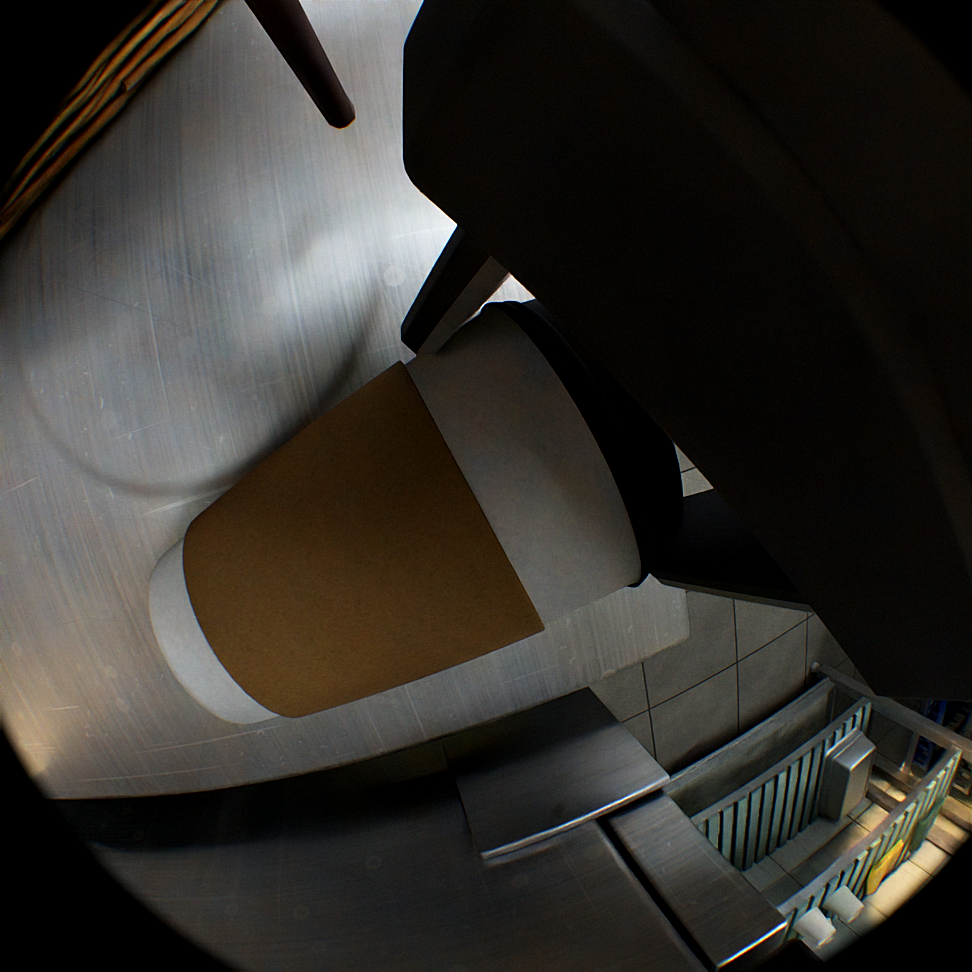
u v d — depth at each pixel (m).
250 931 0.083
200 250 0.112
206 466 0.120
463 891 0.102
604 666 0.161
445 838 0.124
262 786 0.152
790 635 1.390
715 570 0.094
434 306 0.078
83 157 0.093
